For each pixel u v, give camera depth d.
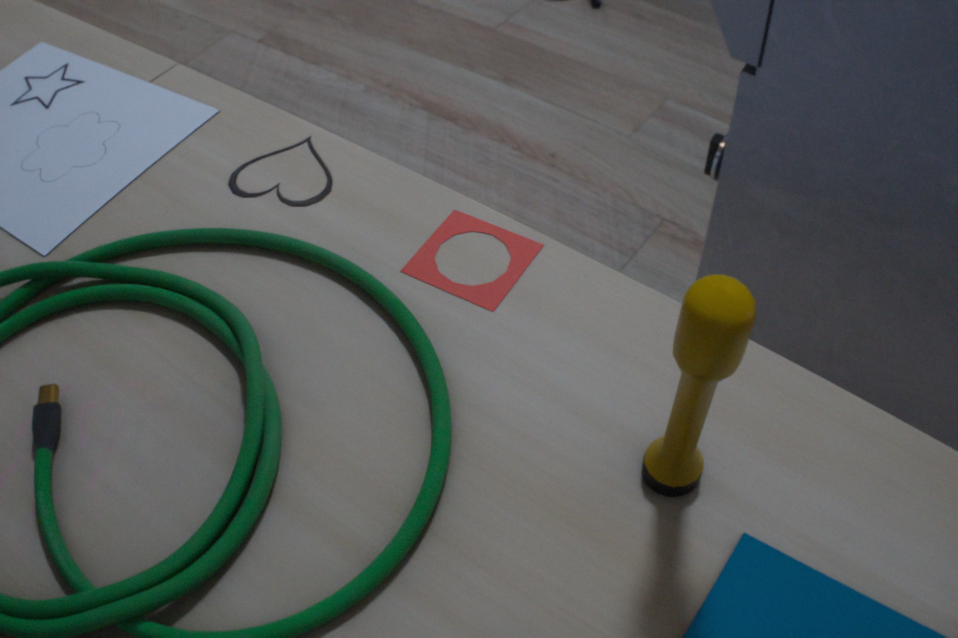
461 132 1.884
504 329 0.367
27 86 0.494
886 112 0.854
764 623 0.281
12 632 0.271
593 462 0.326
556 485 0.320
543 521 0.311
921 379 1.064
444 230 0.403
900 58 0.803
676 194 1.756
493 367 0.354
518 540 0.306
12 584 0.290
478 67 2.043
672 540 0.305
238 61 2.089
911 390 1.086
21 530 0.305
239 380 0.351
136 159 0.441
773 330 1.159
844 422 0.335
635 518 0.311
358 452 0.330
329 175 0.429
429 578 0.297
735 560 0.297
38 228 0.410
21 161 0.445
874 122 0.870
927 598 0.284
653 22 2.182
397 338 0.364
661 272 1.620
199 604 0.289
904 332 1.032
